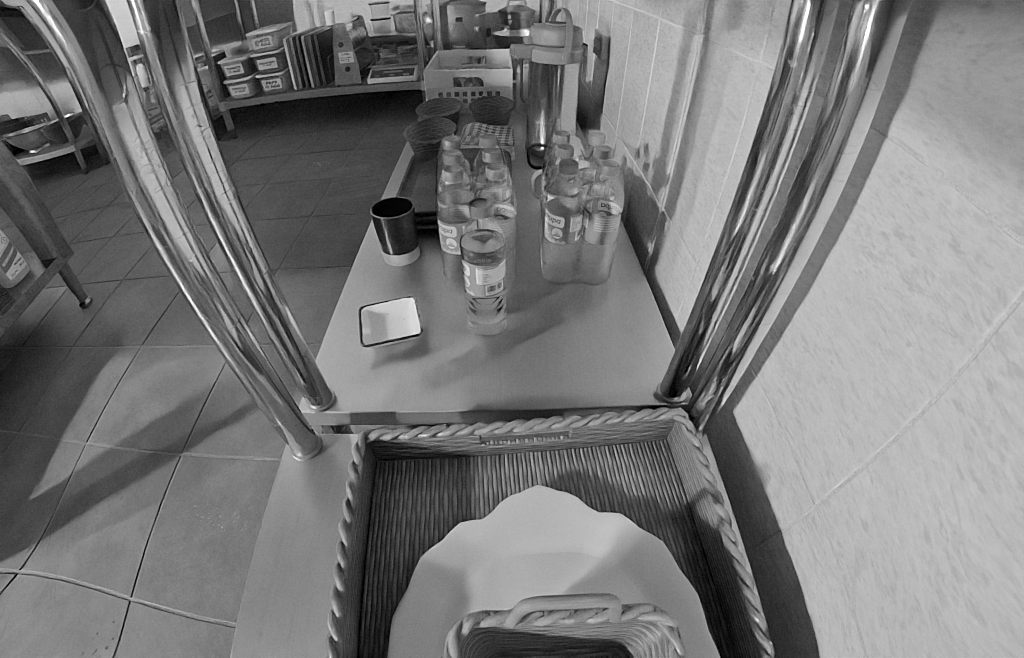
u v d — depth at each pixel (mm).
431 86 1406
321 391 554
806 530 380
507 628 315
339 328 690
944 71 198
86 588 505
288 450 527
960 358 217
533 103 1096
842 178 263
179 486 674
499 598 403
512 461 519
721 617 385
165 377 853
